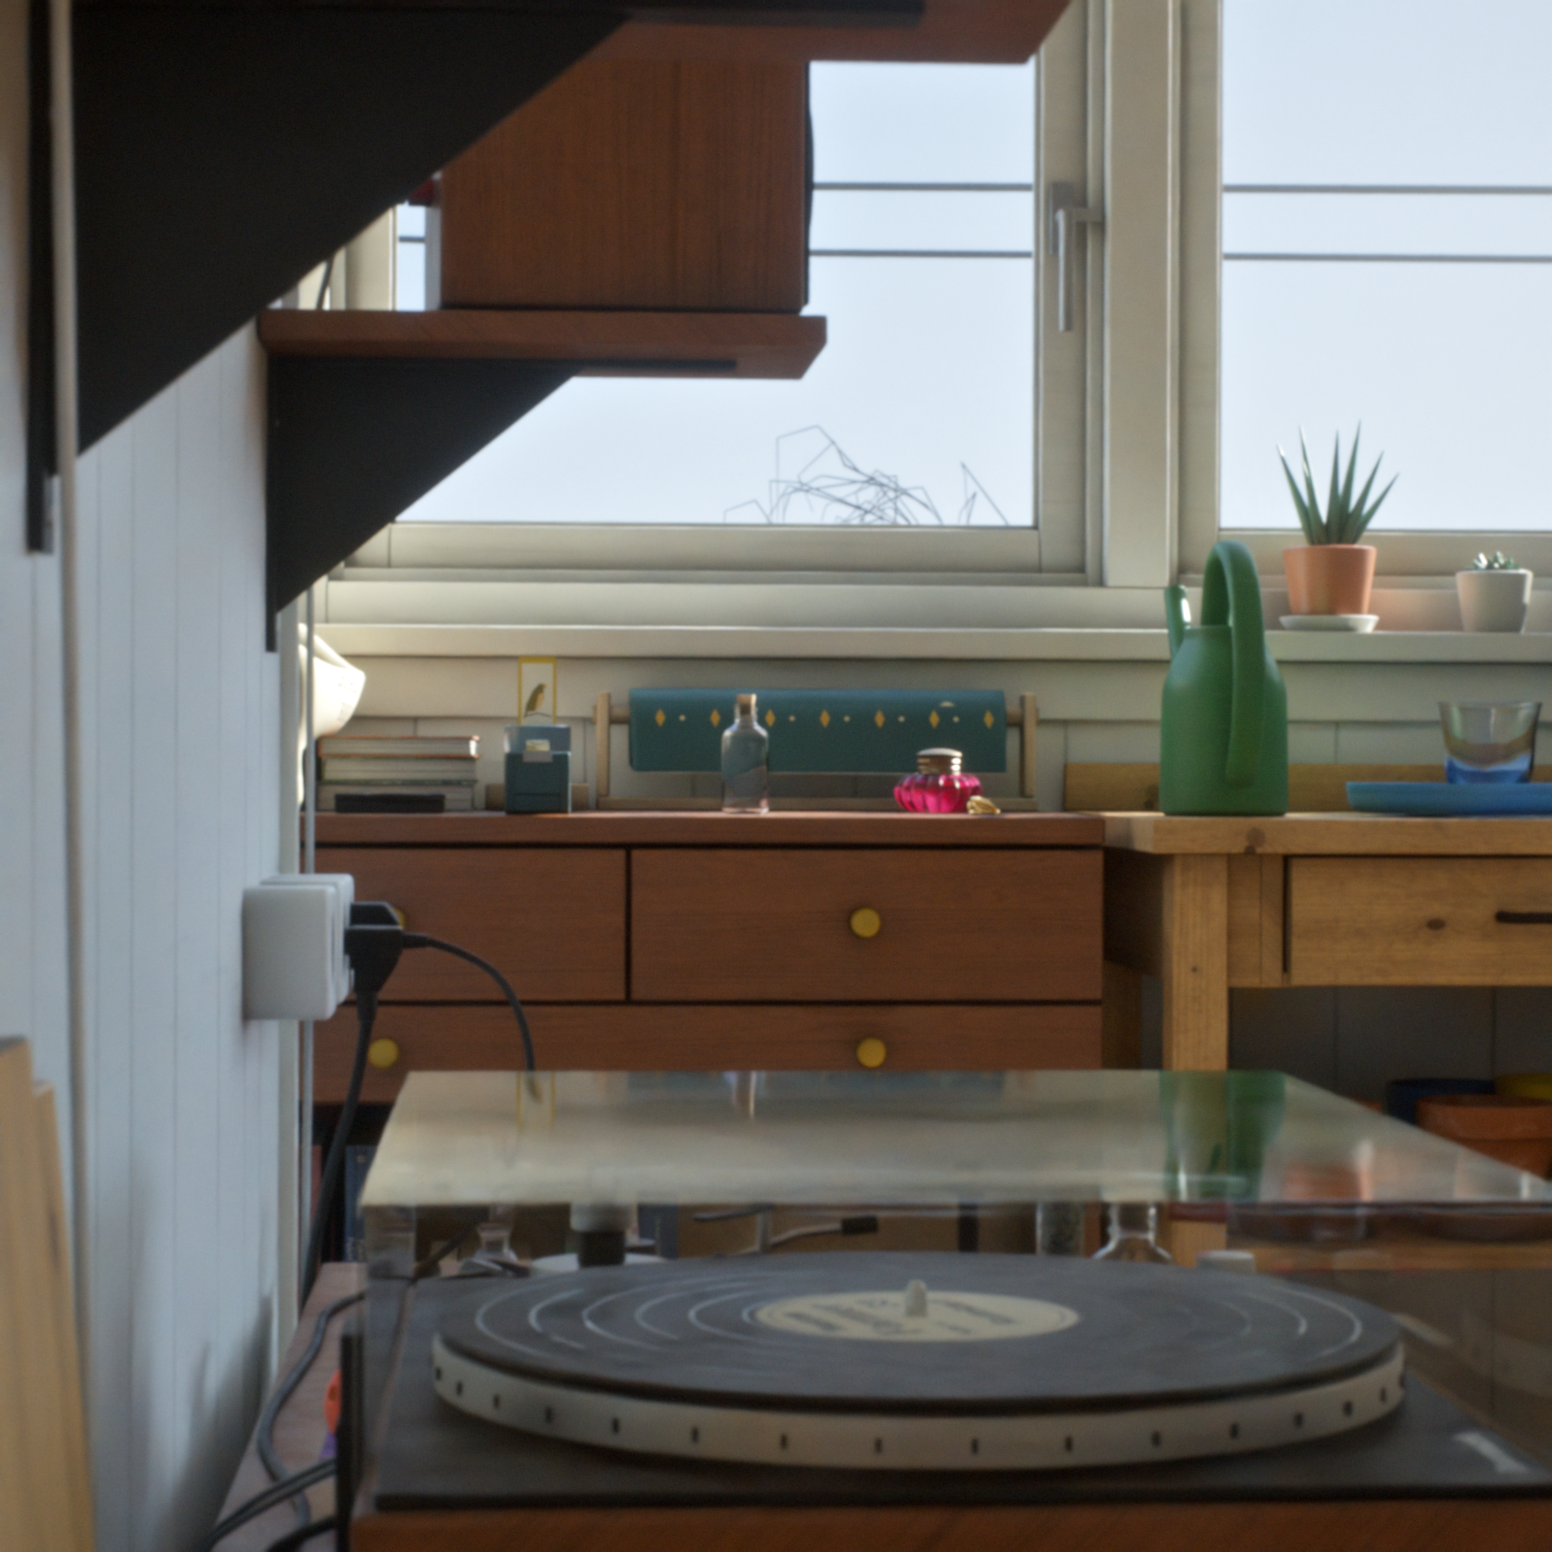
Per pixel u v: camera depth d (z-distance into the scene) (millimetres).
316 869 2998
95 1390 1165
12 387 966
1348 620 3451
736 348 1858
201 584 1529
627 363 1913
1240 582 3020
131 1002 1266
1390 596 3553
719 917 3021
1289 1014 3473
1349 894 2976
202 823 1537
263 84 1005
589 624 3501
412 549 3542
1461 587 3495
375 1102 3021
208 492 1560
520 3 1001
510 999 1899
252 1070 1824
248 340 1780
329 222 1007
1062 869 3040
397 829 3008
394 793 3052
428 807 3062
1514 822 2969
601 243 1852
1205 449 3594
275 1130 1993
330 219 1007
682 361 1915
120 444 1223
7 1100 808
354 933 1881
